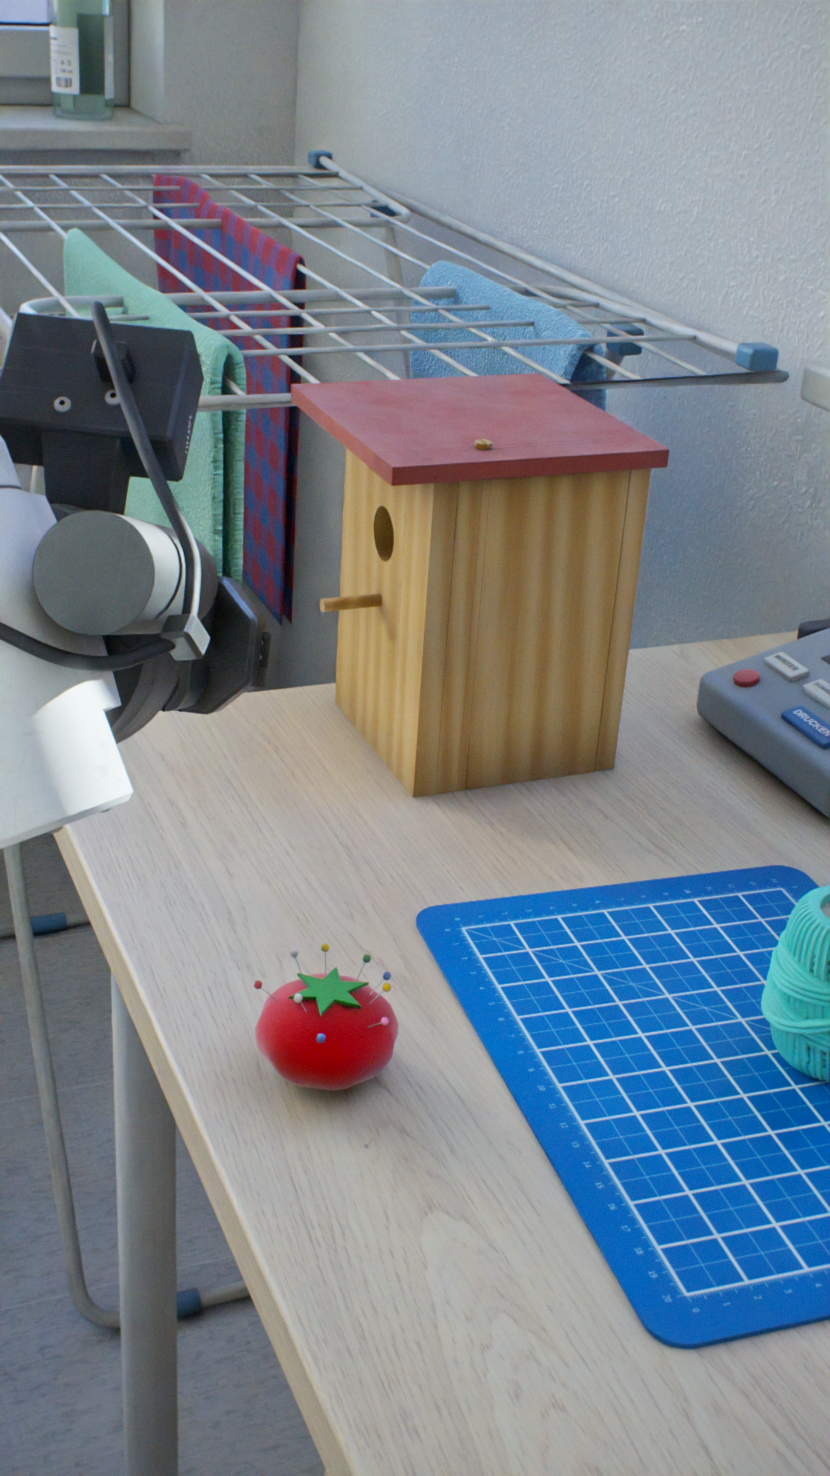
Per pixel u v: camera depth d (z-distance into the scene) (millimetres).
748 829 953
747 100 1300
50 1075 1582
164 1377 1202
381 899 864
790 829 956
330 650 2370
